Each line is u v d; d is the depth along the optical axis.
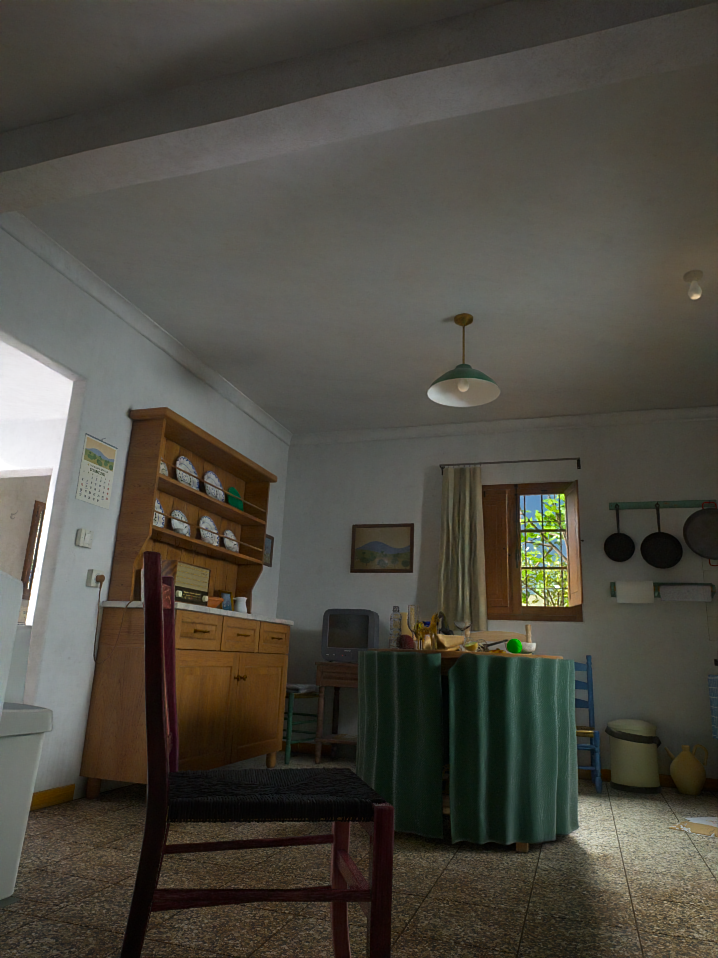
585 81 1.947
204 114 2.170
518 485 4.991
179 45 2.063
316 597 5.254
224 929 1.744
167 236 3.023
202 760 3.416
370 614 4.646
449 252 3.047
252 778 1.407
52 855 2.295
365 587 5.151
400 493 5.269
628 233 2.863
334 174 2.585
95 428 3.391
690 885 2.271
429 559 5.053
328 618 4.724
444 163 2.504
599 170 2.503
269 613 5.211
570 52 1.855
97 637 3.342
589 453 4.891
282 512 5.522
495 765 2.605
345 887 1.469
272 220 2.876
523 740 2.649
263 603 5.119
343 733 4.905
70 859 2.261
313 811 1.164
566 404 4.747
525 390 4.535
